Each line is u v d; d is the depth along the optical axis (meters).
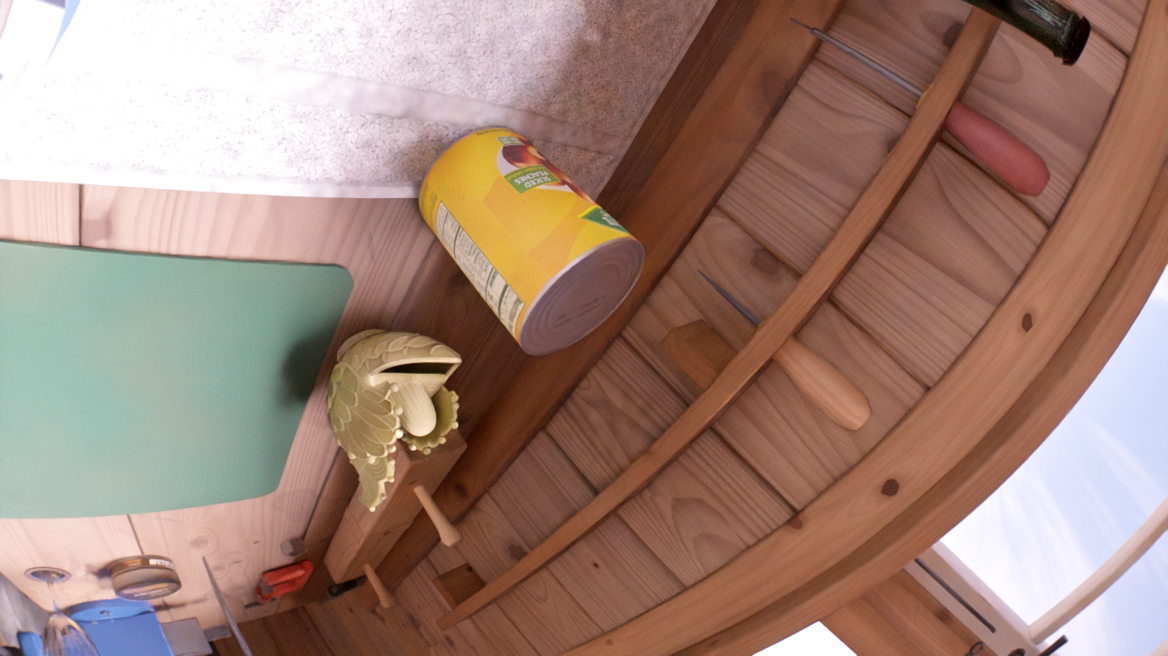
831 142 0.348
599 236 0.215
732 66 0.382
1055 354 0.214
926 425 0.268
